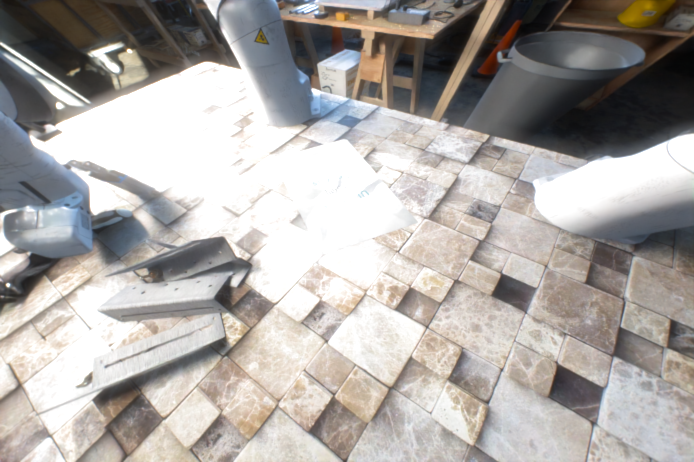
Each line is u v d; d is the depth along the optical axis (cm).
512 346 23.4
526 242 29.7
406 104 186.1
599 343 23.1
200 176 40.7
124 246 33.3
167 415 22.0
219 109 53.2
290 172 39.7
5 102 20.9
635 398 20.6
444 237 30.9
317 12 104.6
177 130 49.4
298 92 41.8
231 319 26.6
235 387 22.9
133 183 35.6
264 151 43.5
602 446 19.0
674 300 24.9
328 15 106.6
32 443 21.4
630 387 21.0
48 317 28.1
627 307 24.8
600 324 24.0
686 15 113.3
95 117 54.7
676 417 19.7
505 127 116.4
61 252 26.0
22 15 249.0
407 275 28.2
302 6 114.2
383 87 127.8
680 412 19.9
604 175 25.1
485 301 26.0
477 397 21.3
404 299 26.7
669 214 22.3
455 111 176.5
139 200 38.3
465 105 180.2
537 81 90.7
